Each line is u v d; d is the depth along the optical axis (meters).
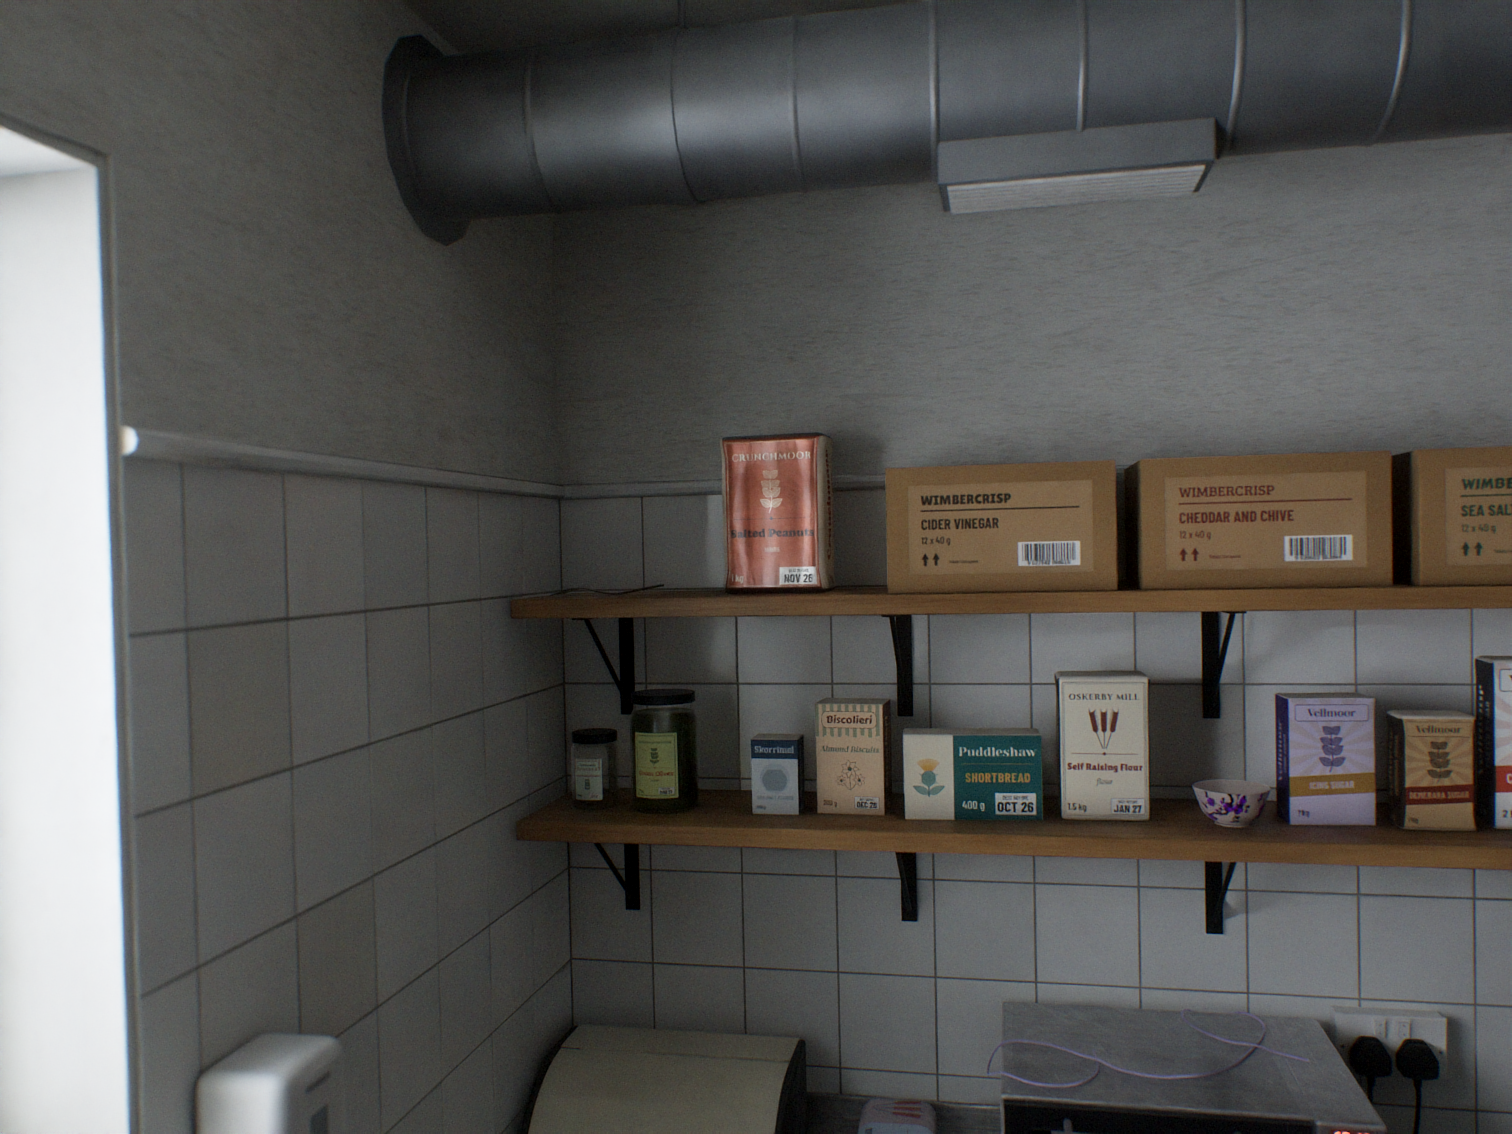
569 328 1.965
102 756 0.992
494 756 1.711
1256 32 1.257
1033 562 1.584
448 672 1.575
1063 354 1.806
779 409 1.897
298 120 1.260
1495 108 1.264
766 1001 1.926
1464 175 1.689
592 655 1.972
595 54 1.422
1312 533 1.513
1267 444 1.751
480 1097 1.647
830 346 1.878
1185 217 1.766
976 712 1.847
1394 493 1.580
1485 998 1.711
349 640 1.341
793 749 1.728
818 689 1.896
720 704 1.929
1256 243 1.747
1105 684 1.640
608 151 1.425
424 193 1.500
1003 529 1.591
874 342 1.864
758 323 1.901
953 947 1.863
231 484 1.142
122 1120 0.997
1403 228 1.707
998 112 1.331
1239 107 1.291
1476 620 1.701
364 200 1.388
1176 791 1.789
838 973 1.903
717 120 1.386
